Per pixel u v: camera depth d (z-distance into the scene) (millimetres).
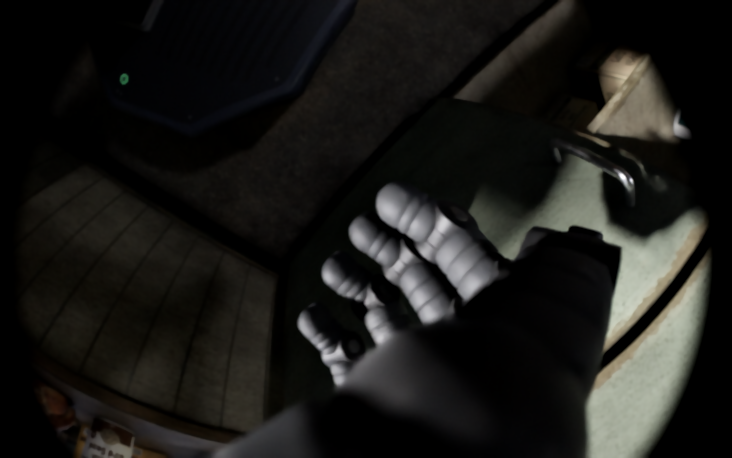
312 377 371
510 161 271
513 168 263
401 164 487
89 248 340
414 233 71
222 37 263
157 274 457
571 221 180
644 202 122
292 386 401
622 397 90
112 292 343
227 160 612
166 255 507
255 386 465
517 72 467
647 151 216
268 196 700
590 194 171
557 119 490
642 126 189
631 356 98
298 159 652
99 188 427
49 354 179
